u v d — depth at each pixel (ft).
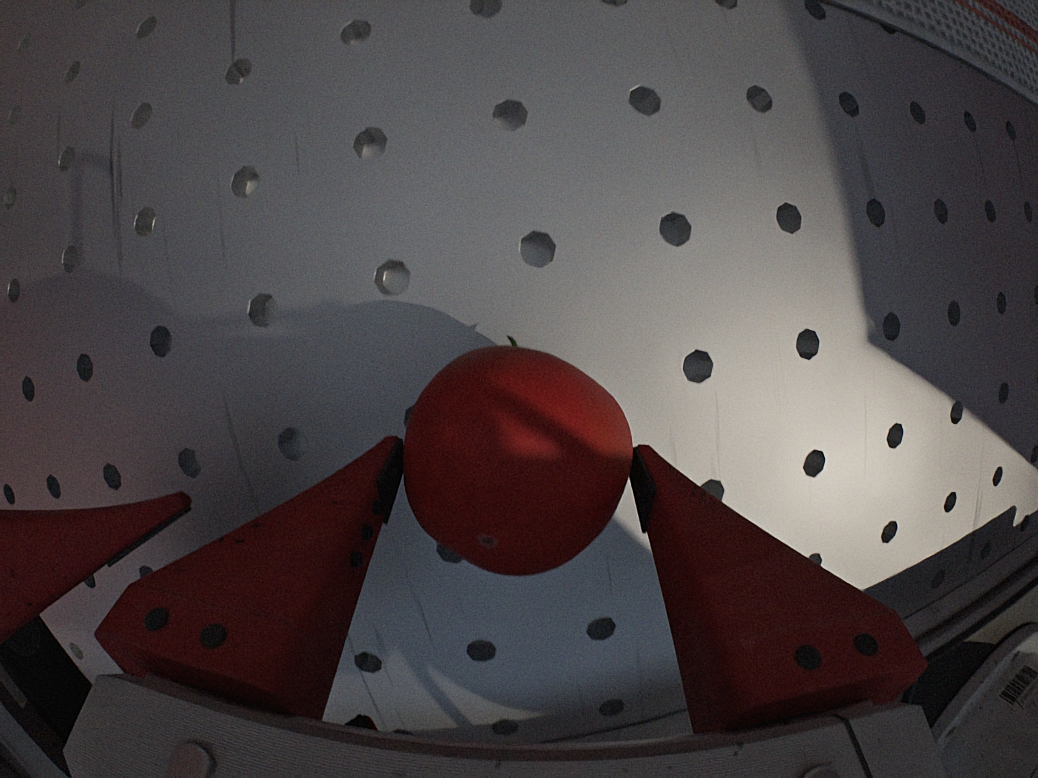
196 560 0.231
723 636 0.207
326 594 0.240
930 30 0.459
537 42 0.471
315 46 0.458
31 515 0.204
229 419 0.519
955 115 0.492
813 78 0.484
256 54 0.454
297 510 0.293
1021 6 0.439
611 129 0.490
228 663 0.173
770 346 0.533
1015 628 0.471
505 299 0.514
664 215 0.507
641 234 0.509
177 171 0.471
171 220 0.480
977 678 0.460
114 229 0.476
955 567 0.609
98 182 0.463
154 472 0.525
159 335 0.519
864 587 0.596
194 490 0.530
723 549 0.267
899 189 0.509
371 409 0.525
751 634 0.201
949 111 0.491
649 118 0.489
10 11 0.383
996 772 0.339
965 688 0.468
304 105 0.470
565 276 0.513
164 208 0.477
